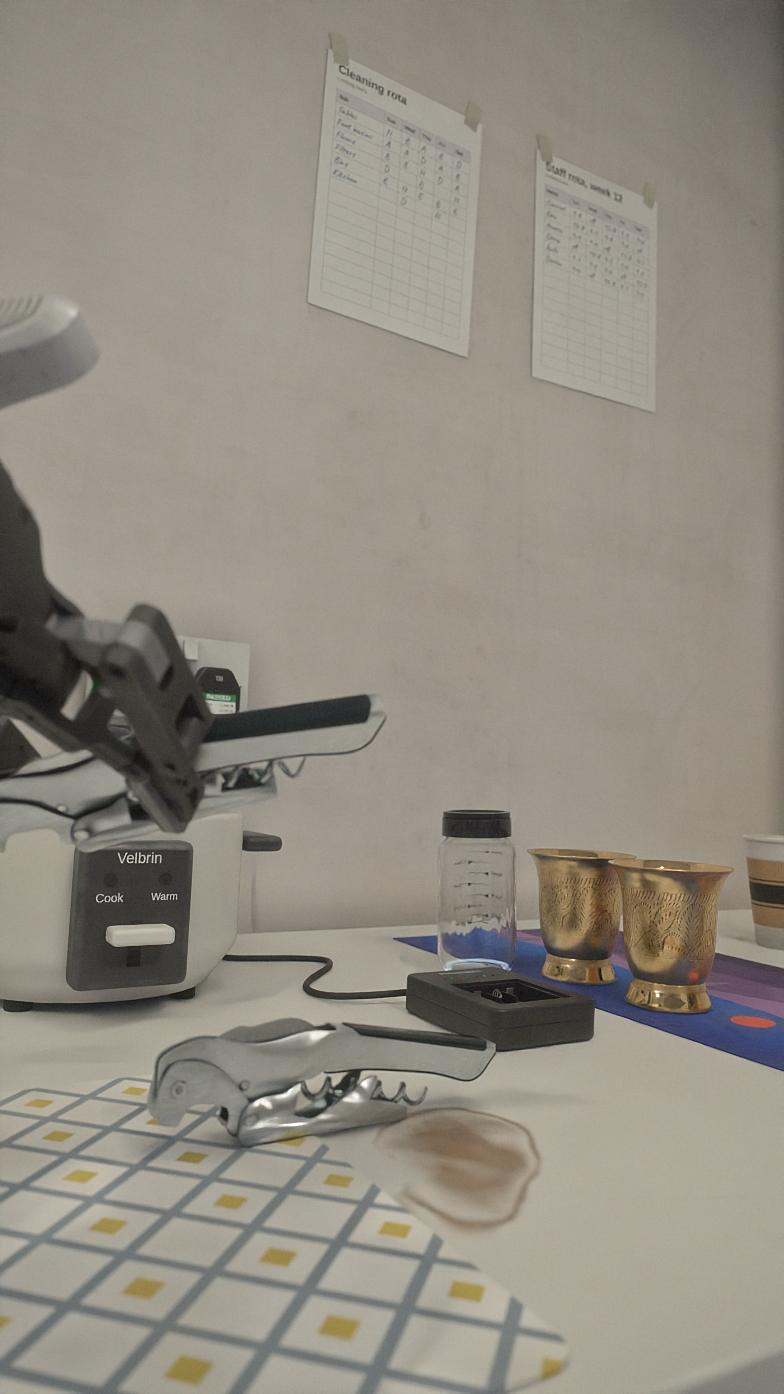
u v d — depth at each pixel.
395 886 1.043
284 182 1.019
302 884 0.987
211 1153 0.386
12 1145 0.386
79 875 0.574
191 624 0.942
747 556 1.362
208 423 0.962
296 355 1.016
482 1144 0.414
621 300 1.260
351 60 1.068
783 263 1.437
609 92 1.271
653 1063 0.549
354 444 1.046
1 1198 0.339
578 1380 0.254
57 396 0.888
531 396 1.176
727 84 1.394
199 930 0.631
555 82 1.223
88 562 0.894
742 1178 0.391
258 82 1.010
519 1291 0.297
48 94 0.898
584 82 1.249
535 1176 0.384
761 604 1.371
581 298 1.224
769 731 1.366
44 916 0.583
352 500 1.041
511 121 1.183
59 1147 0.386
